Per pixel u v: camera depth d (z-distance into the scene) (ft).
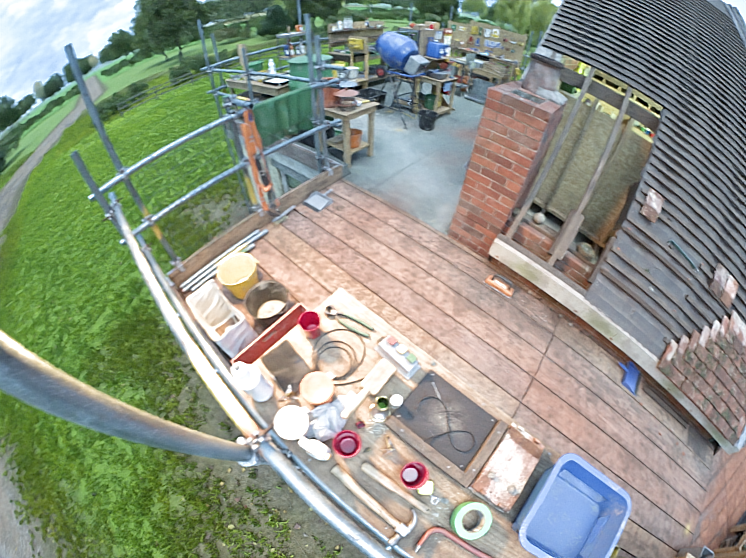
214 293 6.119
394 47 10.435
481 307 7.158
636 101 12.510
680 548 2.399
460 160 11.490
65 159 36.574
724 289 3.636
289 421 2.715
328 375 3.039
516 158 5.638
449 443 2.825
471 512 2.392
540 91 5.085
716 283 3.797
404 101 14.867
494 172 6.307
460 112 15.246
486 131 5.722
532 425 5.354
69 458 9.948
